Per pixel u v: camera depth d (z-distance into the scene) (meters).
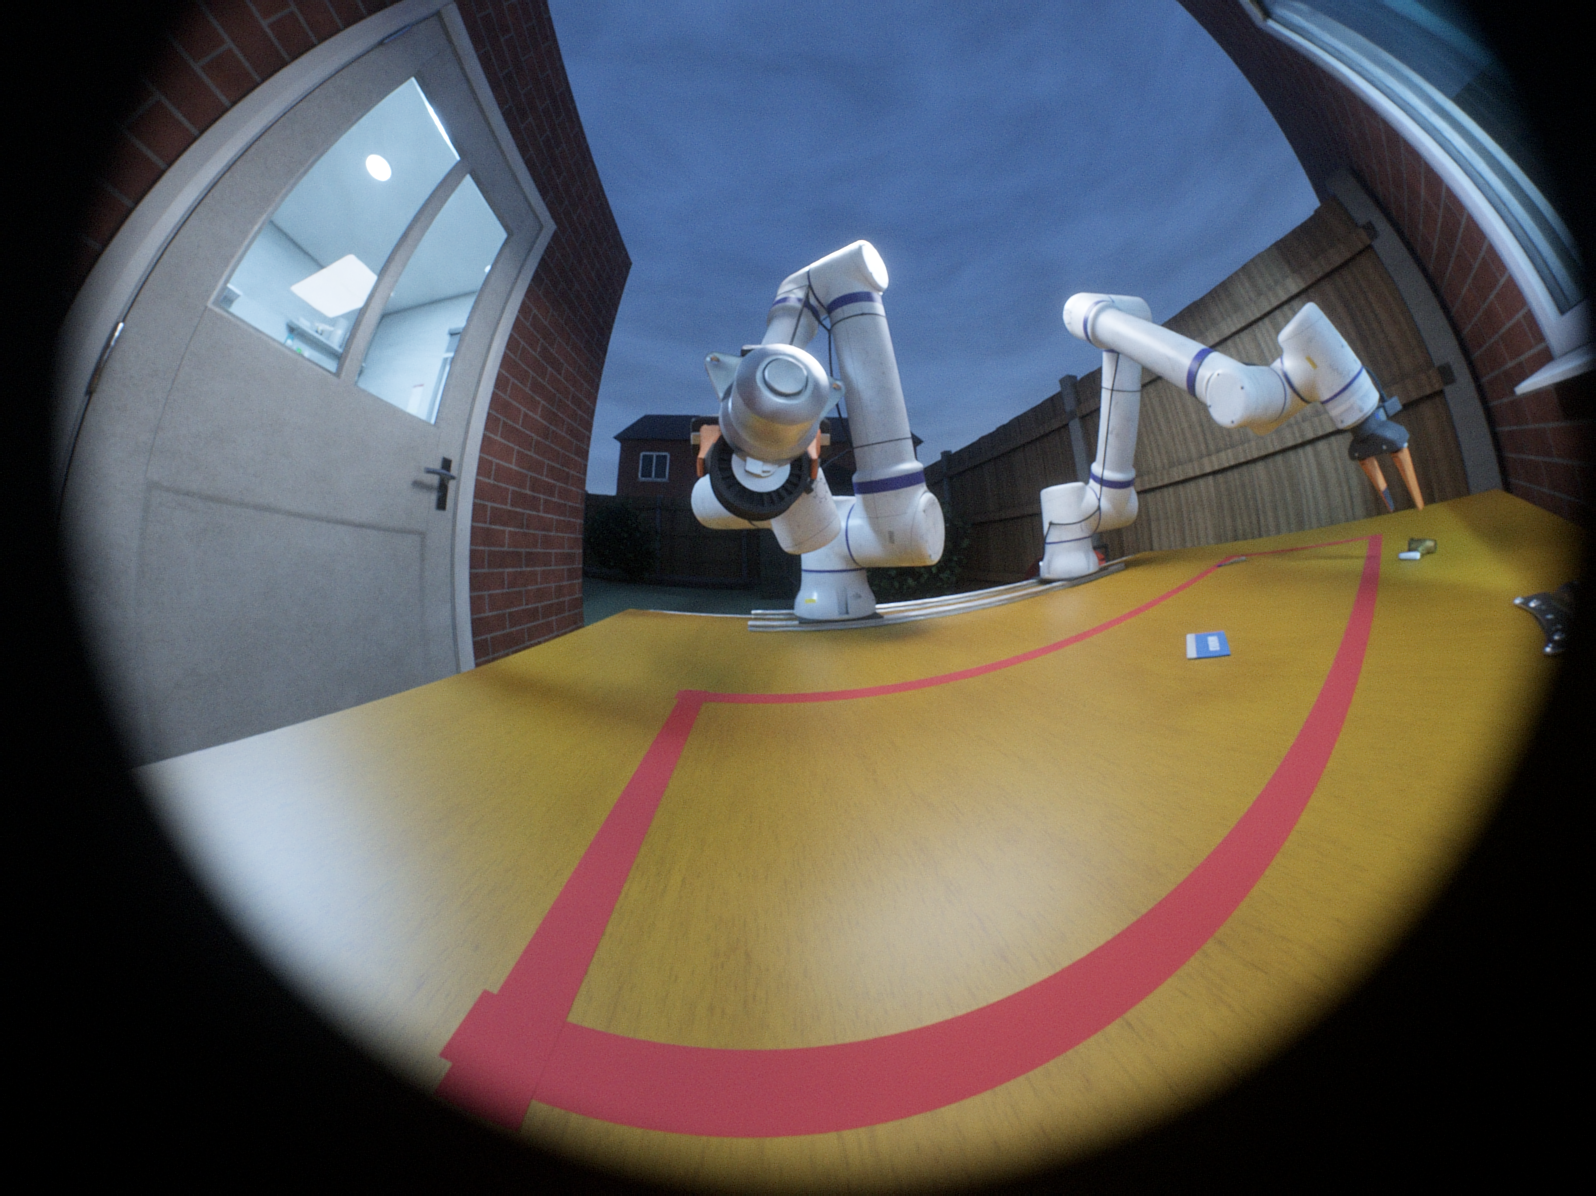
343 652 0.208
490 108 0.493
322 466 0.251
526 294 1.006
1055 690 0.292
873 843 0.124
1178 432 1.256
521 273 0.941
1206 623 0.286
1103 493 0.909
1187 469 1.166
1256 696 0.106
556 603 1.187
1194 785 0.074
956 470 3.721
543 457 1.217
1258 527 0.752
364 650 0.264
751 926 0.059
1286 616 0.173
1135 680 0.242
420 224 0.438
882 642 0.620
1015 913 0.051
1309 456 0.540
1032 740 0.209
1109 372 0.844
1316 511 0.486
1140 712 0.183
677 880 0.082
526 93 0.612
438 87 0.289
